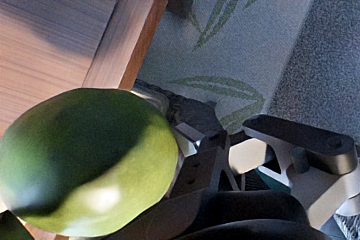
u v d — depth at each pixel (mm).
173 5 769
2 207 234
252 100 1064
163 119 140
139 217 84
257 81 1060
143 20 253
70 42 238
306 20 1094
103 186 107
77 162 103
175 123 570
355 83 1206
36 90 235
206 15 969
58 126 105
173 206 68
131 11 249
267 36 1049
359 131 1248
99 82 249
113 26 246
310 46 1115
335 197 83
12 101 230
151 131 126
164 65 948
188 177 83
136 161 117
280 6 1049
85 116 110
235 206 75
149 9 253
